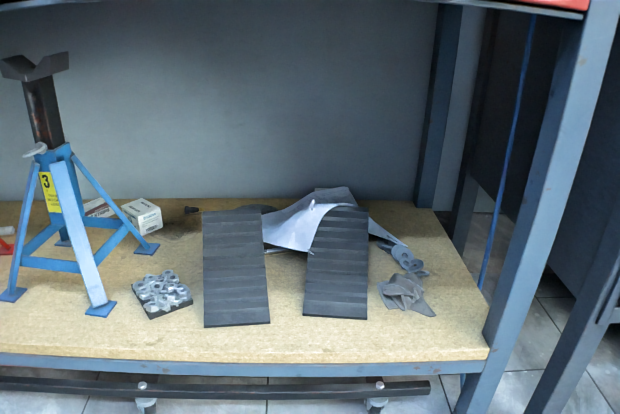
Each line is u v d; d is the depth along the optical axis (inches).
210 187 40.91
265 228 33.80
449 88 33.95
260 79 35.75
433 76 33.91
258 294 27.04
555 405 24.65
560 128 17.42
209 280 27.18
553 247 25.20
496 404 31.27
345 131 38.27
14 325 24.99
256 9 32.73
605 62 15.84
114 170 39.72
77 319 25.77
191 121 37.52
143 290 27.08
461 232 41.14
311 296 27.39
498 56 31.48
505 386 32.75
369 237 34.94
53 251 32.32
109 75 35.07
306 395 28.22
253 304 26.62
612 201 19.79
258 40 34.04
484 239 43.88
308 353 24.14
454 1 15.01
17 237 26.12
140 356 24.19
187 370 24.59
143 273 30.13
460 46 34.27
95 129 37.55
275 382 33.20
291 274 30.42
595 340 21.79
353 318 26.46
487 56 32.53
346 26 33.53
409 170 40.27
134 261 31.38
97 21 32.65
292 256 32.36
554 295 42.89
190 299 27.17
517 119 26.25
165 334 25.01
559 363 23.48
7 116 36.44
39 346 23.83
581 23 15.26
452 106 37.03
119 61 34.49
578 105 16.84
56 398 30.73
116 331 25.04
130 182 40.42
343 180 40.76
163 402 31.14
